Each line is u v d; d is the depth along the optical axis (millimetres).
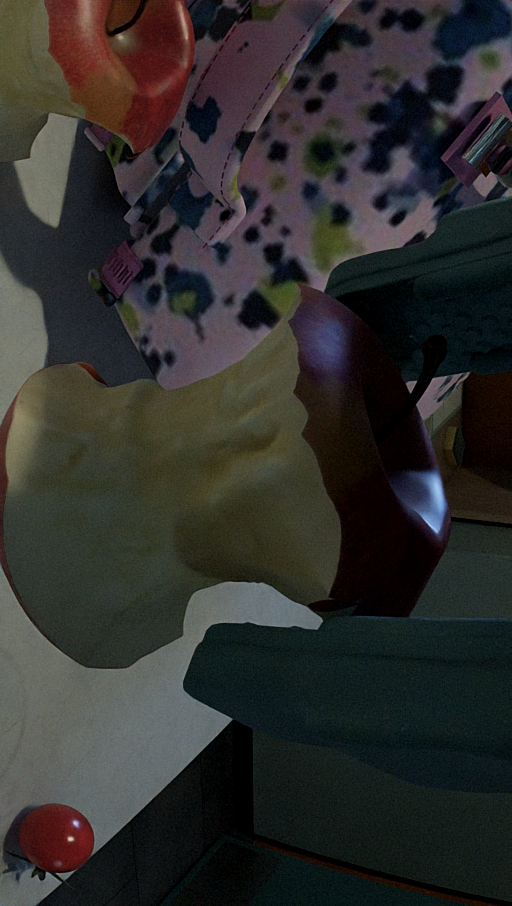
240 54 212
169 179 253
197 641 345
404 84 223
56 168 269
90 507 121
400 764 85
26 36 187
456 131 220
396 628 90
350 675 87
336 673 89
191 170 242
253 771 1823
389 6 231
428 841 1600
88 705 274
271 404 112
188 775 1706
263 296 230
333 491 103
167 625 140
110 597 122
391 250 148
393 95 224
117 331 298
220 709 105
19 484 117
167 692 322
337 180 226
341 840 1707
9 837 230
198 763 1748
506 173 228
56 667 260
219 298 235
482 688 77
